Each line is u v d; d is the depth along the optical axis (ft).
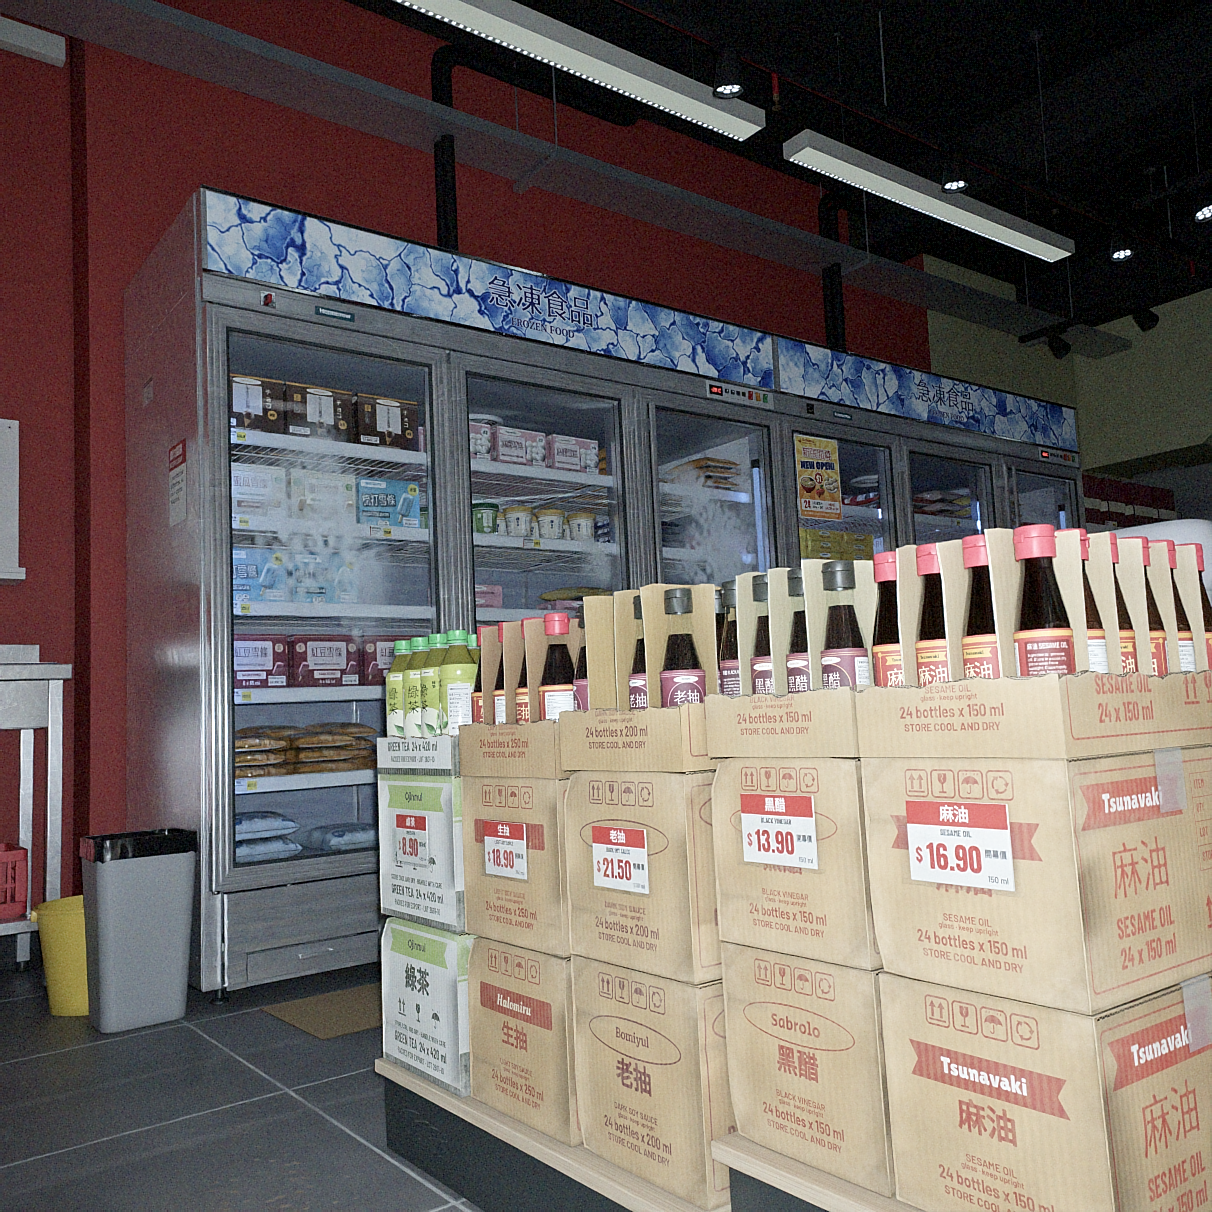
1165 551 3.281
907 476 13.785
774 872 3.584
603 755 4.167
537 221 14.144
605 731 4.160
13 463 10.671
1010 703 2.918
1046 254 16.525
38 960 10.427
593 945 4.201
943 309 19.051
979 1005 2.987
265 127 11.992
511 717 4.745
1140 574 3.181
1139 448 22.320
